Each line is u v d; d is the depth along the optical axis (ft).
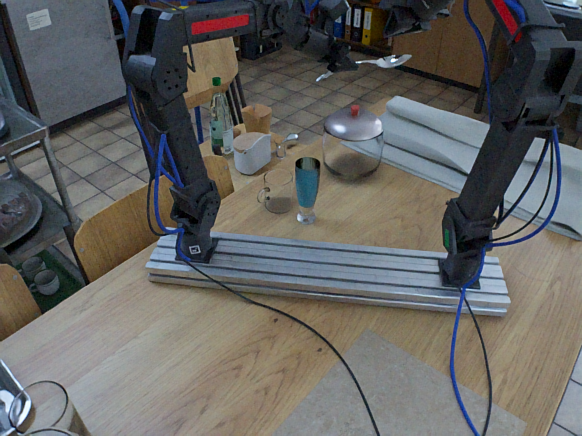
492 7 1.966
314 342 2.574
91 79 9.422
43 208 4.734
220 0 2.468
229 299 2.826
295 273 2.817
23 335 2.590
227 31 2.324
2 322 2.877
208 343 2.570
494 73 11.108
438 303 2.716
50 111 9.002
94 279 3.188
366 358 2.482
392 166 3.997
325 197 3.645
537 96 1.863
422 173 3.875
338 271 2.828
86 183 8.100
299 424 2.188
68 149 9.055
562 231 3.293
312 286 2.748
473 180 2.342
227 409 2.255
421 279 2.770
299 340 2.585
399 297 2.703
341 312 2.742
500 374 2.381
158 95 2.131
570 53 1.804
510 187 3.706
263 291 2.838
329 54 2.904
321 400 2.288
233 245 3.014
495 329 2.619
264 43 12.839
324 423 2.190
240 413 2.238
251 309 2.764
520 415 2.188
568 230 3.278
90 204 7.611
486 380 2.356
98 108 10.213
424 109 4.481
